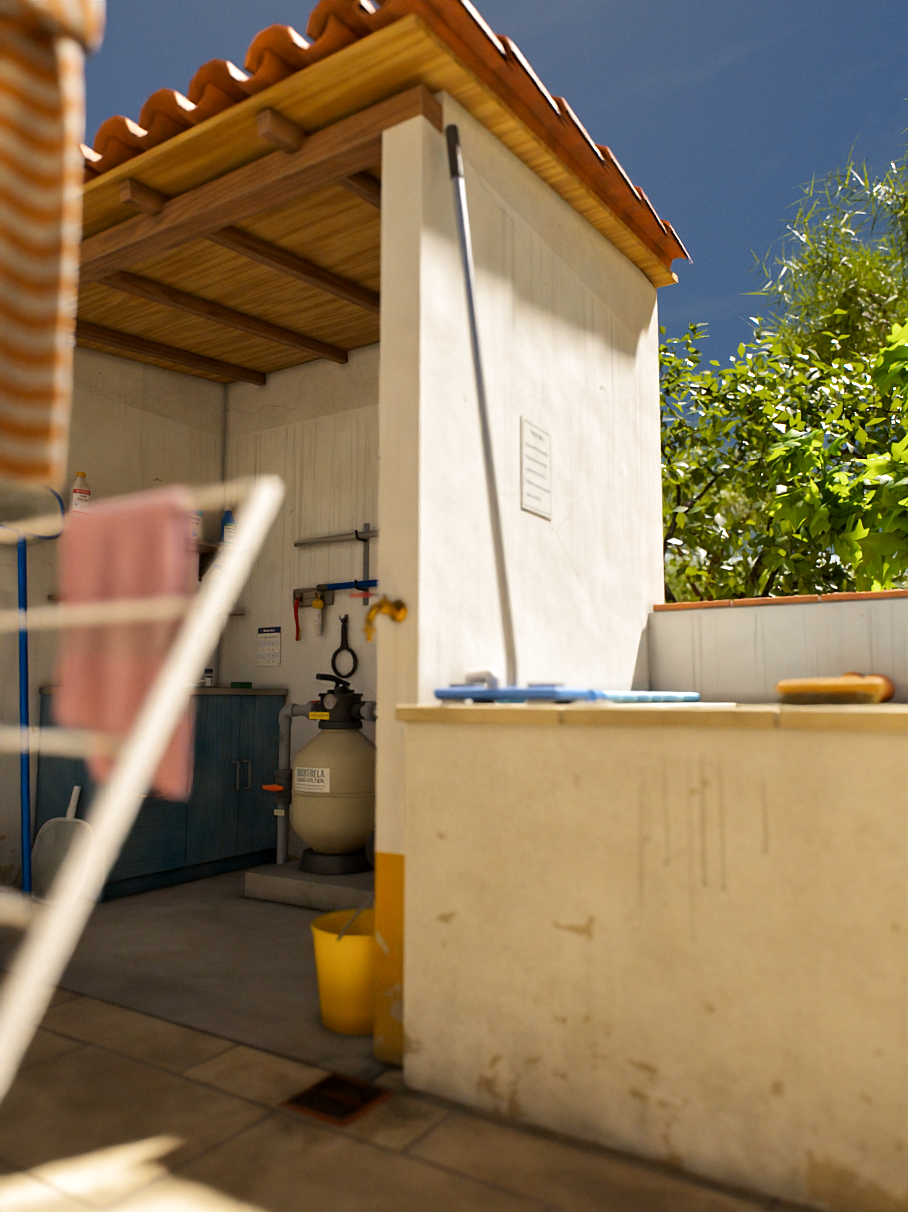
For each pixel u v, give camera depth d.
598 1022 1.577
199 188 2.524
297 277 3.172
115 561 0.741
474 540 2.203
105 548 0.744
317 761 3.464
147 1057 1.932
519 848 1.693
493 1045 1.687
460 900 1.755
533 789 1.688
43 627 3.741
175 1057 1.933
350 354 4.271
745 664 3.114
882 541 4.494
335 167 2.300
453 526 2.118
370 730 4.005
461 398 2.184
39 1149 1.538
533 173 2.631
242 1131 1.609
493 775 1.738
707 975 1.480
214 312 3.529
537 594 2.501
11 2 0.734
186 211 2.547
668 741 1.551
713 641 3.184
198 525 4.322
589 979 1.593
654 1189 1.417
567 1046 1.605
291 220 2.849
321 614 4.228
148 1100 1.725
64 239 0.763
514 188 2.511
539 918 1.657
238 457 4.643
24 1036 2.052
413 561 1.990
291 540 4.380
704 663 3.195
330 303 3.621
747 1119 1.425
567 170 2.656
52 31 0.796
